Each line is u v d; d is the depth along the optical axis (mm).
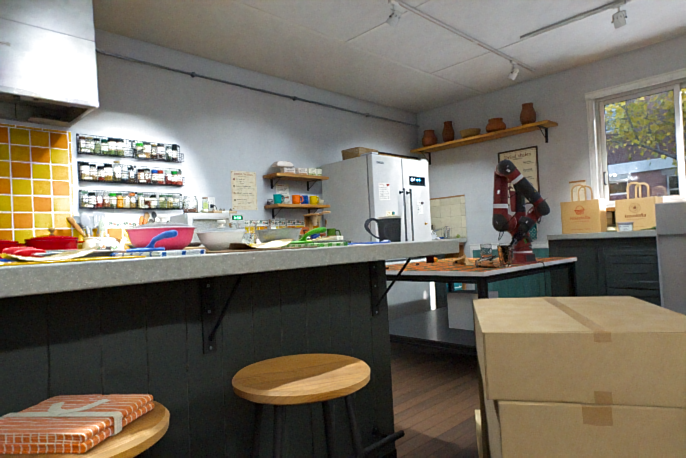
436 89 5291
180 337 1304
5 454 744
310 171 4684
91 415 793
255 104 4454
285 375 1094
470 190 5700
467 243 5744
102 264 867
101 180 3397
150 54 3776
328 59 4267
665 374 1029
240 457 1417
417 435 2264
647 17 3809
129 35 3633
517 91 5262
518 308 1436
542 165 5078
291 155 4727
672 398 1026
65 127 3327
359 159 4549
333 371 1099
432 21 3594
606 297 1580
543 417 1070
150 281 927
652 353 1036
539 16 3661
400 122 5944
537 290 5133
